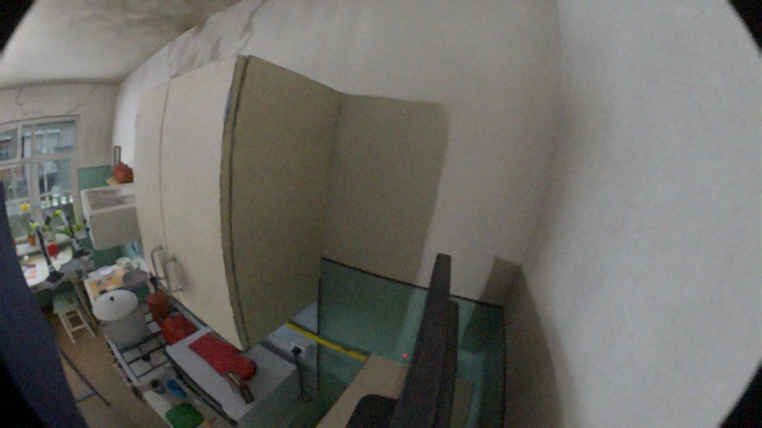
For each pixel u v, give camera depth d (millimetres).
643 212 125
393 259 576
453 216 507
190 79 321
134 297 790
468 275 517
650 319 83
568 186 307
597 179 216
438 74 457
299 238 540
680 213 81
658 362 57
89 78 912
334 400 814
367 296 624
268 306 477
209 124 310
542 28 348
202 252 378
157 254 502
